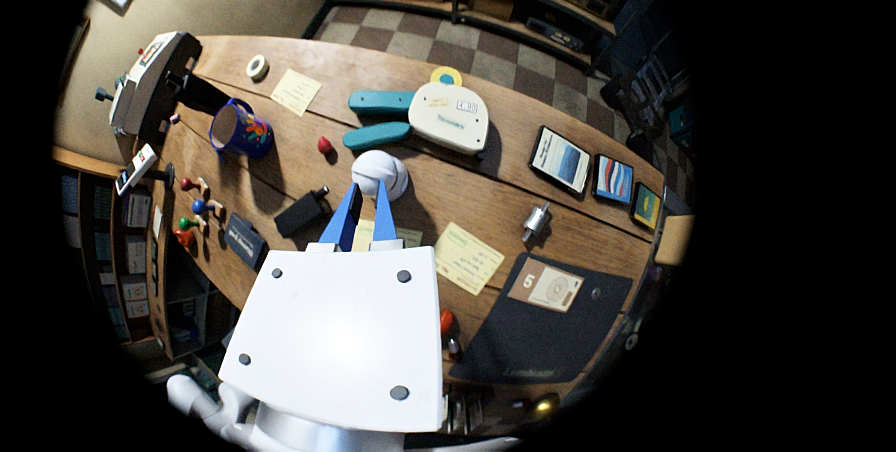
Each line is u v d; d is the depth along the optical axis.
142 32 0.526
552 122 0.298
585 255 0.236
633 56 0.965
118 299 0.421
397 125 0.329
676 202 0.169
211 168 0.447
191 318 0.961
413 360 0.053
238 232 0.376
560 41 1.036
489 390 0.201
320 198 0.329
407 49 1.461
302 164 0.386
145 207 0.723
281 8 1.282
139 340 0.453
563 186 0.274
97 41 0.296
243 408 0.210
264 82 0.455
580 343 0.181
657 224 0.182
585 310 0.204
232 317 1.246
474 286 0.278
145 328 0.600
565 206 0.269
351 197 0.170
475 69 1.319
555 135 0.280
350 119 0.382
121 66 0.486
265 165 0.406
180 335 0.757
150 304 0.656
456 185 0.319
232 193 0.415
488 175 0.312
